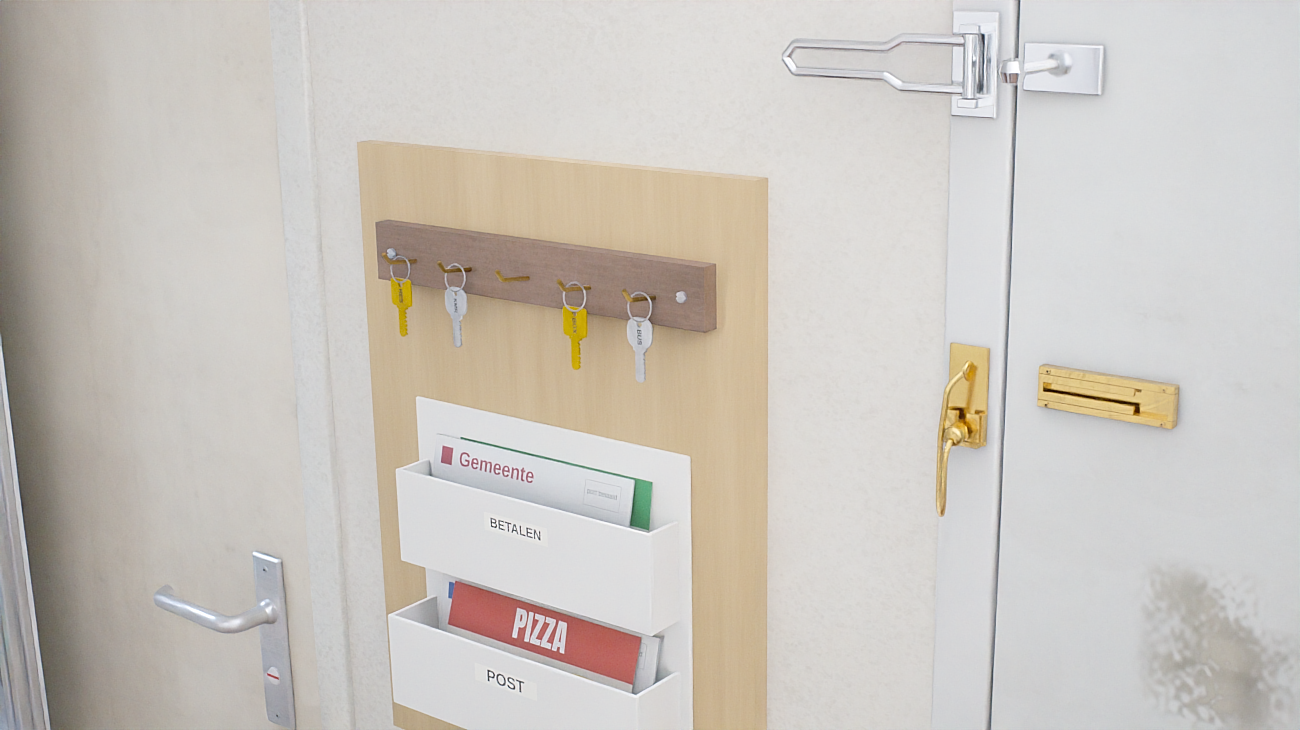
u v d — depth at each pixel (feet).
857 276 3.947
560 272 4.366
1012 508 3.815
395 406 4.947
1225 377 3.442
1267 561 3.469
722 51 4.041
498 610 4.794
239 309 5.375
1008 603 3.875
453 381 4.774
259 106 5.103
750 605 4.287
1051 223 3.607
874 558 4.090
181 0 5.225
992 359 3.750
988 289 3.719
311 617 5.494
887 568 4.073
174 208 5.472
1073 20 3.477
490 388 4.689
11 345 6.275
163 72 5.357
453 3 4.539
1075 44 3.472
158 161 5.471
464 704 4.738
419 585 5.056
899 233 3.853
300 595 5.504
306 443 5.291
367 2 4.738
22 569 6.050
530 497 4.615
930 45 3.615
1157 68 3.389
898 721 4.151
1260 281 3.354
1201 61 3.331
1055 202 3.591
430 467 4.892
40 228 5.984
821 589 4.208
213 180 5.316
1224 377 3.443
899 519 4.021
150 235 5.584
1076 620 3.775
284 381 5.313
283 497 5.445
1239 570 3.511
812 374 4.085
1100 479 3.665
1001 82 3.592
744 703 4.371
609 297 4.283
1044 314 3.663
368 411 5.111
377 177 4.785
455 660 4.720
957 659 3.978
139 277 5.673
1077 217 3.567
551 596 4.523
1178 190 3.418
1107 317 3.574
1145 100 3.419
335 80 4.887
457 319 4.546
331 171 4.981
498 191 4.510
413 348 4.846
